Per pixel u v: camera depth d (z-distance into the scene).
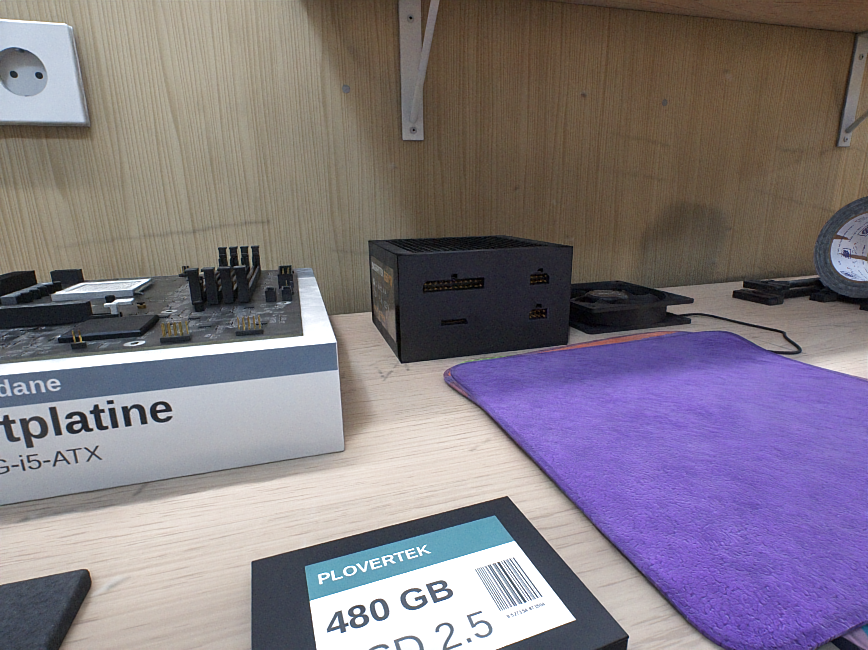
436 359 0.384
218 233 0.499
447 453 0.243
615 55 0.575
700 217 0.667
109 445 0.214
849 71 0.679
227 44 0.462
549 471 0.215
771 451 0.224
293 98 0.489
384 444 0.253
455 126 0.542
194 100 0.465
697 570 0.156
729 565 0.157
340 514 0.198
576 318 0.475
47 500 0.211
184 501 0.208
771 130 0.666
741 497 0.191
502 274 0.383
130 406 0.212
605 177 0.610
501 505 0.190
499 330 0.394
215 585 0.162
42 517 0.199
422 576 0.155
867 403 0.272
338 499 0.207
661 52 0.591
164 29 0.445
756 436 0.238
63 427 0.207
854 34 0.667
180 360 0.214
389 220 0.546
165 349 0.224
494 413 0.271
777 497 0.190
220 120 0.475
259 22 0.465
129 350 0.221
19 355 0.213
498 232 0.587
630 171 0.619
